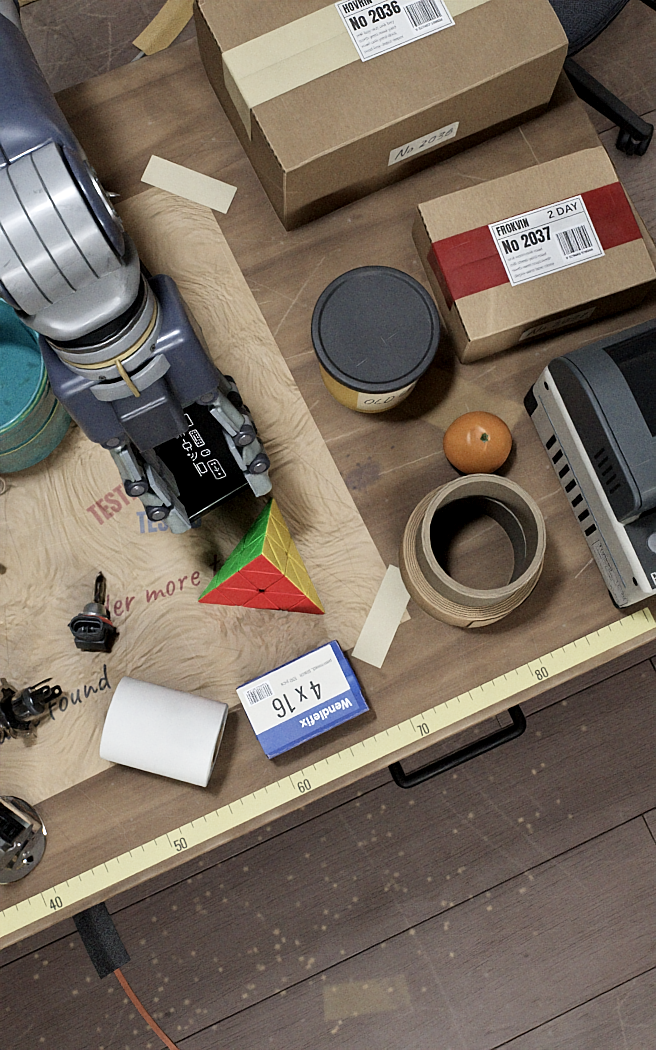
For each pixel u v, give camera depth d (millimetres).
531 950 1714
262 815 903
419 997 1698
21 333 917
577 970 1711
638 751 1771
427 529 849
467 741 1766
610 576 912
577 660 931
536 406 929
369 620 931
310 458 954
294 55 904
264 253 986
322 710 882
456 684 925
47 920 885
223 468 930
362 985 1699
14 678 916
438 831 1741
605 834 1747
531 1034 1693
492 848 1739
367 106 898
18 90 634
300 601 915
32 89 642
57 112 642
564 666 930
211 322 973
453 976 1704
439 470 956
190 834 899
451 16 914
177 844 897
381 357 885
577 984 1707
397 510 949
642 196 1934
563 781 1760
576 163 945
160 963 1697
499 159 1007
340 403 964
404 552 894
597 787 1759
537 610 937
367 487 952
